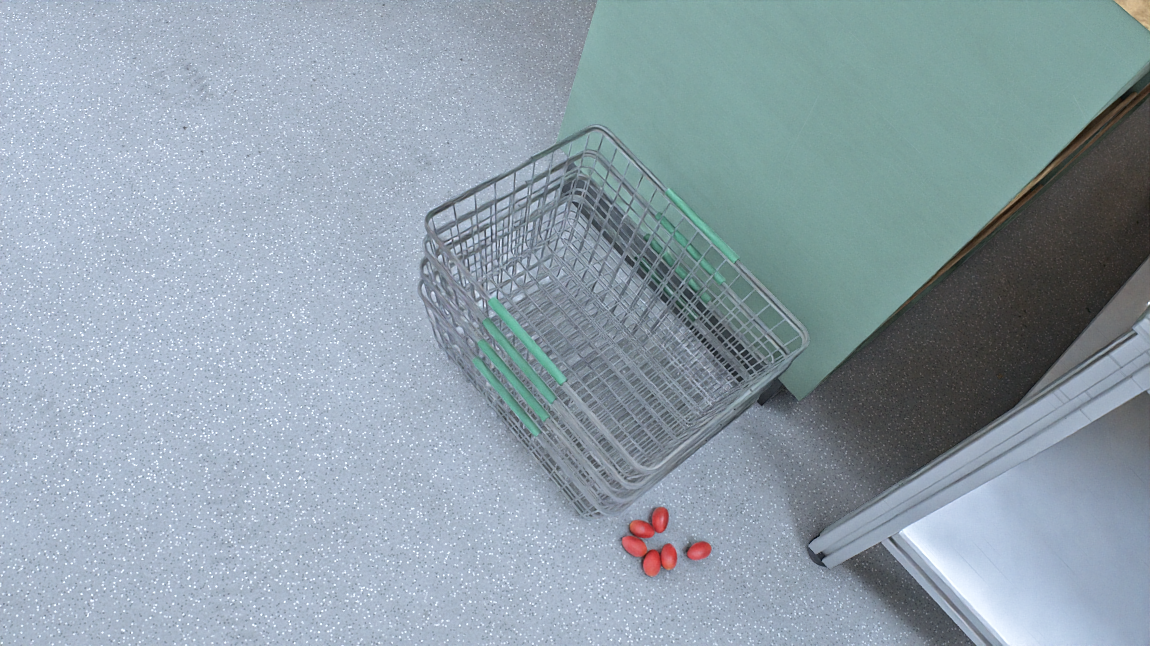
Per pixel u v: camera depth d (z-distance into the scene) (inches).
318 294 56.18
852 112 41.93
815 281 49.49
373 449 52.04
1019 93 35.27
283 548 48.21
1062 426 35.61
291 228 58.09
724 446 57.31
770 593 53.14
